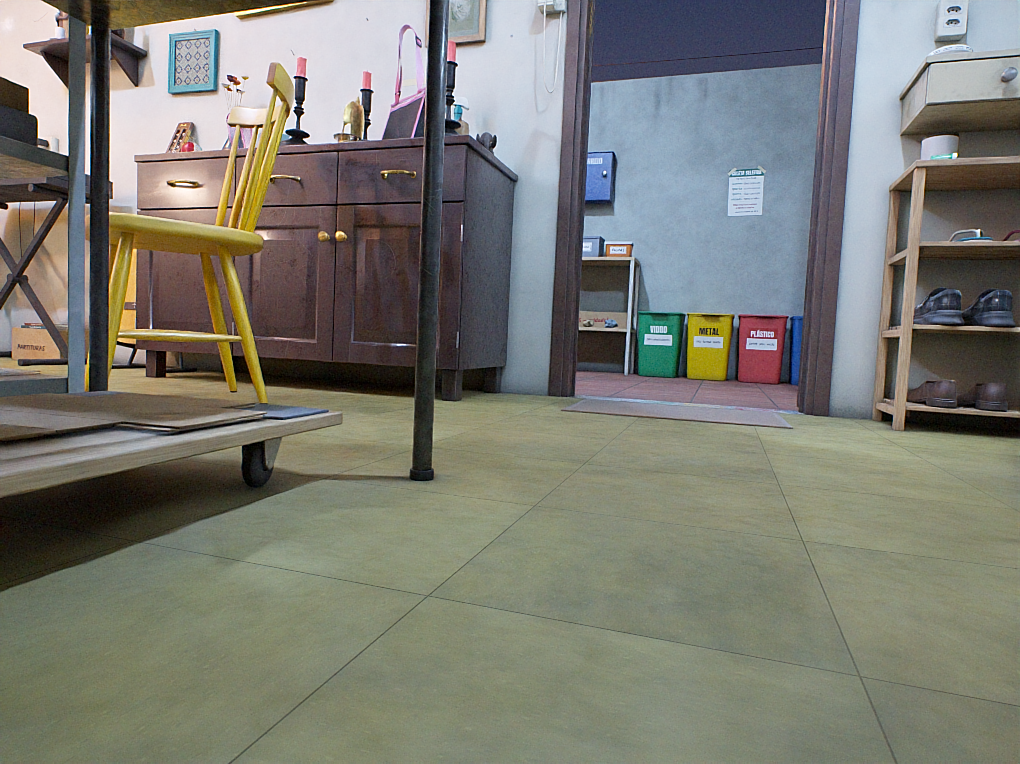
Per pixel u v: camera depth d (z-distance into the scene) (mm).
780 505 840
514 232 2355
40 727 316
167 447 584
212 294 1849
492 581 533
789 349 4117
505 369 2391
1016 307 1879
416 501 777
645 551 628
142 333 1501
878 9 1956
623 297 4437
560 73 2275
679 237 4301
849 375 2027
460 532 662
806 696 377
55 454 514
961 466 1209
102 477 825
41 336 2888
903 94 1907
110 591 479
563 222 2284
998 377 1901
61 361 2745
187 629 425
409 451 1105
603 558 602
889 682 397
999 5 1859
